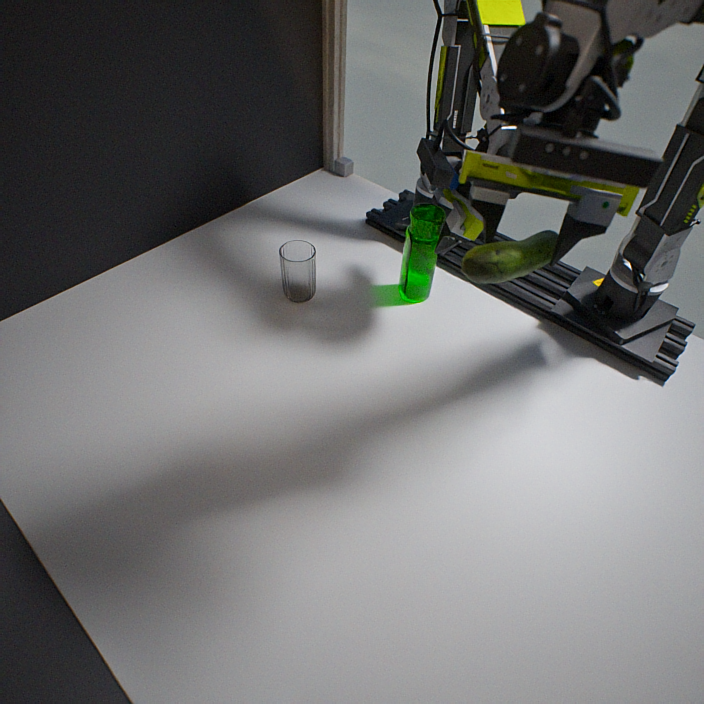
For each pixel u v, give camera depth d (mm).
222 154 921
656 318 778
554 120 420
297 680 444
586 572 532
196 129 846
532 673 461
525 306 849
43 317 759
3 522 491
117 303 793
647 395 724
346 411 668
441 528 558
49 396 652
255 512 556
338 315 807
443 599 503
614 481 616
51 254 756
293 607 488
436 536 550
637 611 506
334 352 746
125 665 444
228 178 965
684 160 575
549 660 469
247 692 435
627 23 354
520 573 527
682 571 540
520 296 844
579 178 434
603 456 642
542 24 356
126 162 775
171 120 799
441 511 572
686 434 677
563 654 474
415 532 552
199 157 883
